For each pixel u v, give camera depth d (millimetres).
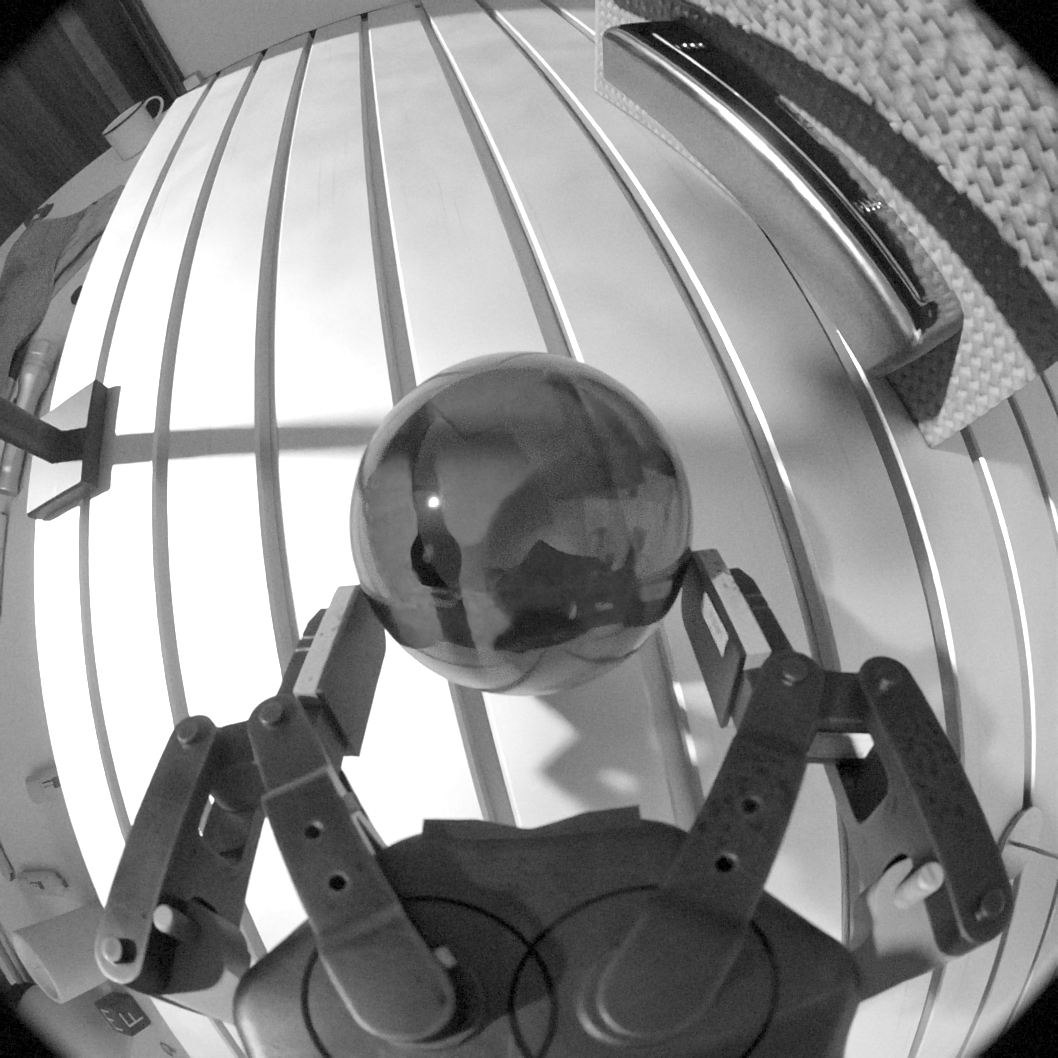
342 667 98
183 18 204
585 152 202
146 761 151
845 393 164
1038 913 88
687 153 194
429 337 180
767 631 92
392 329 196
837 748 73
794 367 168
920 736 57
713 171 148
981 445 155
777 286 177
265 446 182
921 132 63
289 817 58
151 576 168
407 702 152
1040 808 111
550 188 196
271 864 140
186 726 76
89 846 142
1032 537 143
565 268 183
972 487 151
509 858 57
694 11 114
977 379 116
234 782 78
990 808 119
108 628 165
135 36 183
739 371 170
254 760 78
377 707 152
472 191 199
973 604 141
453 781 145
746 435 175
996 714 129
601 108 212
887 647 142
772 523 156
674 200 190
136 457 181
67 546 176
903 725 60
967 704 132
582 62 230
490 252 188
